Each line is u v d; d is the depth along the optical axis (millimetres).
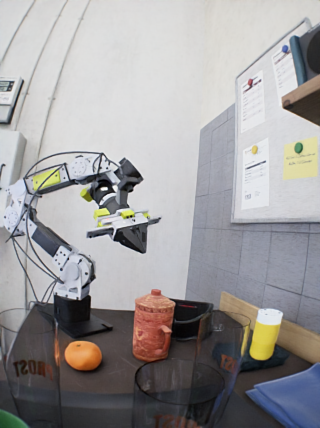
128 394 297
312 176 521
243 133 850
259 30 762
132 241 530
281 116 644
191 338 556
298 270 549
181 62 1301
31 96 1060
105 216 539
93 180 664
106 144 1163
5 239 1002
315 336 423
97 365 375
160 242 1213
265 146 717
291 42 355
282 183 631
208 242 1068
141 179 624
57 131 1097
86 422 227
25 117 1050
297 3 525
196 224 1217
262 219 698
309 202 526
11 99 967
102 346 487
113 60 1188
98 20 1170
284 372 389
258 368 409
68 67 1118
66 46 1115
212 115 1164
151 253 1198
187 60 1313
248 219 769
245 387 351
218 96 1112
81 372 363
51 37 1089
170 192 1240
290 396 288
